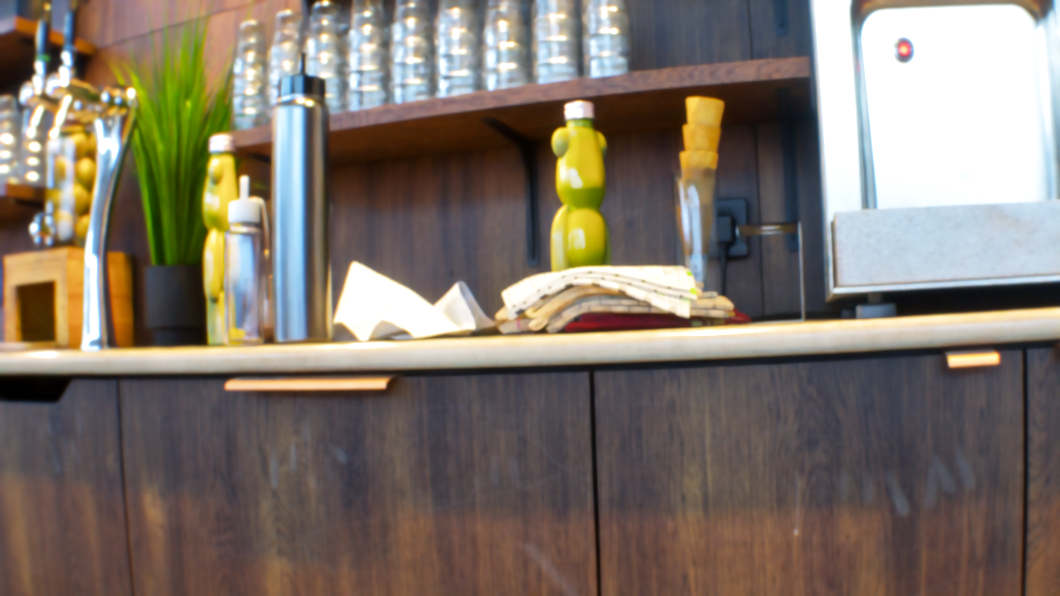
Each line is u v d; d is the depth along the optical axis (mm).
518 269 1625
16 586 1011
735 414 799
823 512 779
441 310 1185
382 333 1101
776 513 789
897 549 763
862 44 976
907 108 964
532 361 820
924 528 758
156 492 945
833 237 916
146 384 950
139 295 1832
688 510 807
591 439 829
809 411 784
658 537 812
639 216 1577
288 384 872
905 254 823
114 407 963
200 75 1641
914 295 1176
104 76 1877
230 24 1787
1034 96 930
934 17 958
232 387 888
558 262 1159
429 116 1364
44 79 1347
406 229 1677
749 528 794
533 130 1513
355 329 1104
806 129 1514
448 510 859
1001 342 729
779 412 790
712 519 801
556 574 833
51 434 991
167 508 941
